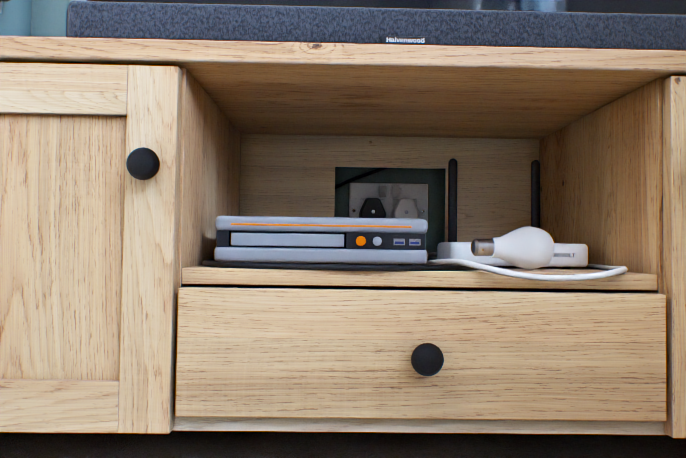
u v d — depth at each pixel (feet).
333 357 2.046
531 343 2.061
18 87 2.058
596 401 2.058
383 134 3.350
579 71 2.112
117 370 2.056
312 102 2.627
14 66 2.060
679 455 2.562
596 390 2.059
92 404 2.025
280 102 2.636
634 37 2.215
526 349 2.059
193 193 2.280
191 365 2.035
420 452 2.552
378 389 2.045
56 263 2.064
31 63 2.062
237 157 3.285
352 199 3.490
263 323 2.045
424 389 2.048
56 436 2.690
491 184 3.413
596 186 2.670
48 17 3.522
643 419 2.059
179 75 2.087
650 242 2.206
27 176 2.073
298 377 2.041
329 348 2.046
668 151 2.113
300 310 2.049
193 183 2.278
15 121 2.079
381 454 2.520
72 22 2.176
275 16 2.191
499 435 2.800
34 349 2.053
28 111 2.055
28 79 2.059
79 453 2.478
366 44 2.074
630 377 2.063
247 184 3.386
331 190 3.394
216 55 2.061
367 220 2.298
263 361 2.040
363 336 2.050
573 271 2.325
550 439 2.752
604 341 2.066
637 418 2.059
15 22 3.346
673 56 2.093
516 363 2.057
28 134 2.078
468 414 2.048
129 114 2.061
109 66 2.066
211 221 2.620
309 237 2.291
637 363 2.065
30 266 2.062
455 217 3.000
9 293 2.058
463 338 2.057
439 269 2.161
